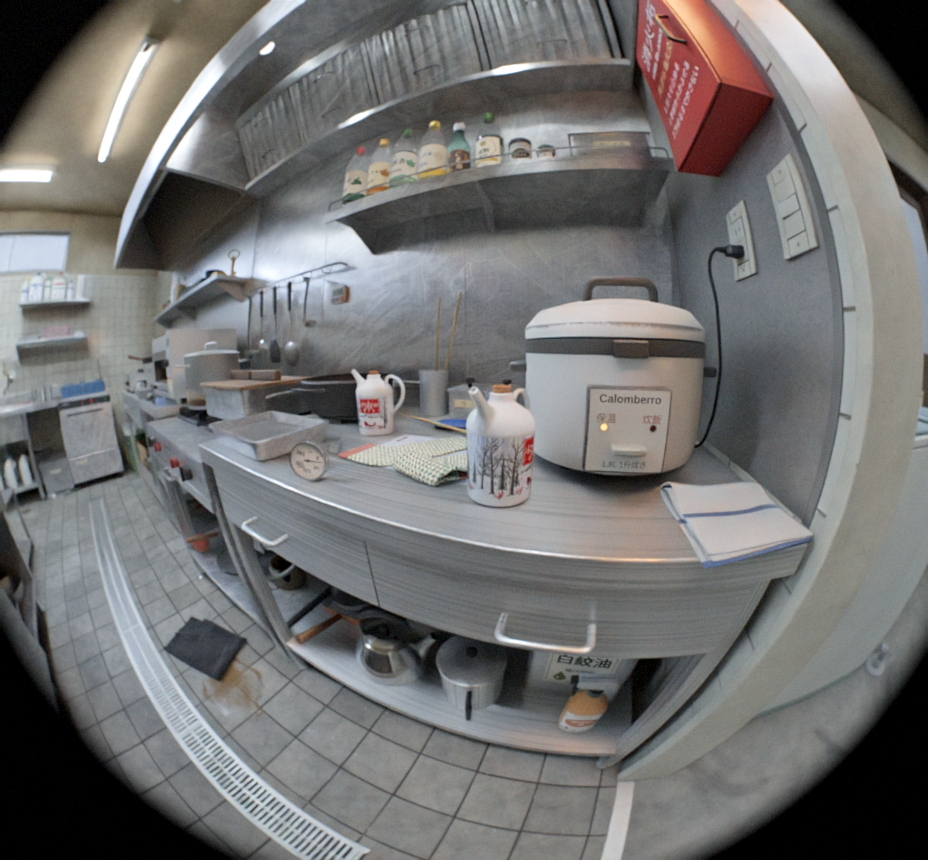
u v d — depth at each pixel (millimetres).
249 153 936
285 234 1093
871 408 94
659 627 208
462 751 378
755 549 163
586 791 204
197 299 1340
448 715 413
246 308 1247
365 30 527
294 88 709
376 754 340
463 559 263
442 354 891
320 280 1033
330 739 354
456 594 283
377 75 669
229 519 475
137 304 1828
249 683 446
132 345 1829
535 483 382
